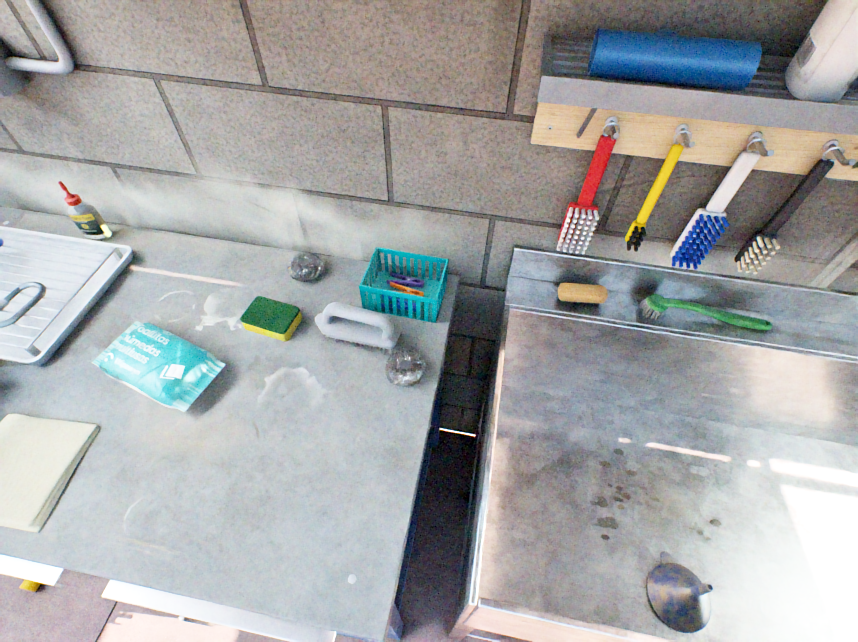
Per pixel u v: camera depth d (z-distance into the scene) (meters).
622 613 0.861
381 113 0.751
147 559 0.636
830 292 0.853
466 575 0.744
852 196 0.714
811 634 0.848
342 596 0.613
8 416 0.748
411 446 0.741
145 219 1.067
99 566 0.630
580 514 0.968
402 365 0.797
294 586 0.619
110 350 0.809
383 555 0.643
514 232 0.894
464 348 1.240
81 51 0.766
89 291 0.924
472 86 0.690
